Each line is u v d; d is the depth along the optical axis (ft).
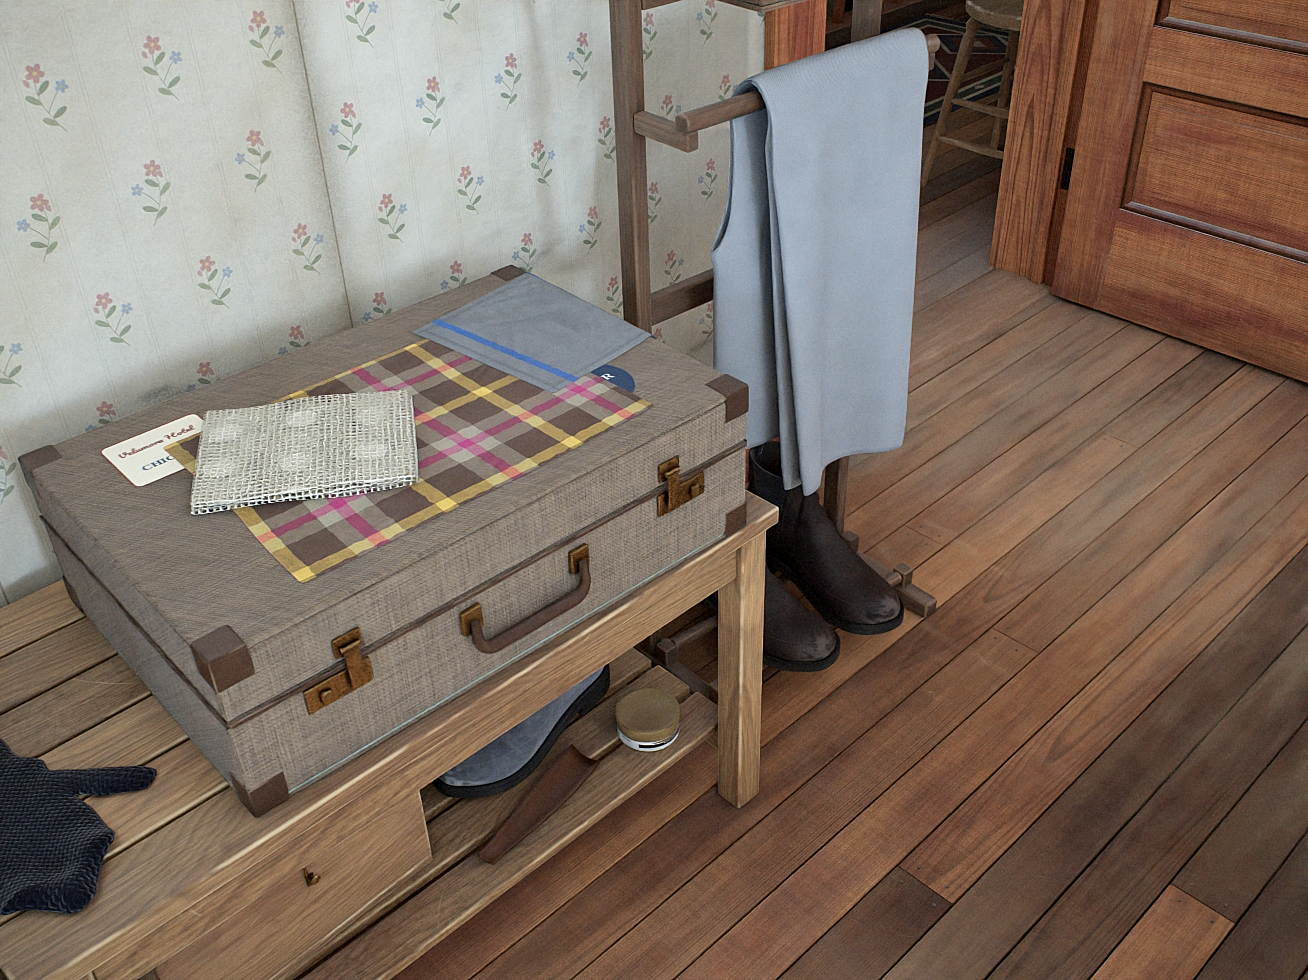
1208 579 6.572
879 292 5.308
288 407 4.076
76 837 3.441
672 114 5.783
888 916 4.984
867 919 4.976
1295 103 7.375
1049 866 5.154
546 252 5.581
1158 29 7.764
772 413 5.454
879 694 5.967
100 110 4.011
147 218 4.258
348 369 4.368
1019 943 4.870
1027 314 8.940
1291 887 5.041
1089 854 5.196
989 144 11.576
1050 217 8.967
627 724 5.161
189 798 3.593
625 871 5.192
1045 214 8.984
